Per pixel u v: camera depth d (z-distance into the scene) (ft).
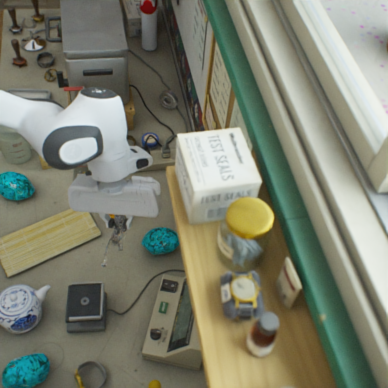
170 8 5.767
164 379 3.555
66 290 3.907
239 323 2.181
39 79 5.389
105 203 3.492
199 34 4.303
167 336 3.606
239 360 2.081
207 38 4.068
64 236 4.171
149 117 5.178
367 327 1.840
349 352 1.889
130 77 5.542
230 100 3.423
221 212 2.456
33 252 4.059
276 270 2.360
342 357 1.875
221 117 3.706
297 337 2.165
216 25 3.141
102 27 4.461
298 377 2.060
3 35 5.795
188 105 5.246
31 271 3.983
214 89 3.838
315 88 2.517
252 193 2.392
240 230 2.105
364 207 2.084
